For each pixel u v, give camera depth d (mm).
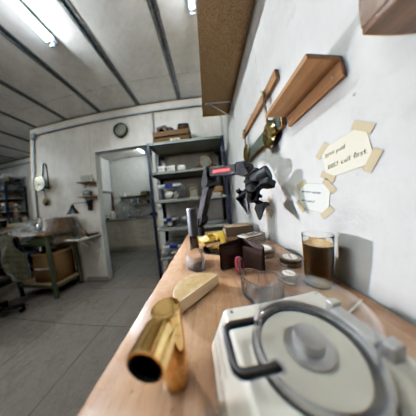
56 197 1911
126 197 3680
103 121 1853
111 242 3240
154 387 140
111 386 140
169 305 150
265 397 83
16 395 596
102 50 1055
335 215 311
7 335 955
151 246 3278
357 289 259
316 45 280
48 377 684
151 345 99
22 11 691
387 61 164
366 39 182
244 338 133
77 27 846
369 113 207
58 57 1025
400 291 181
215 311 258
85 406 119
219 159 1809
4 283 1124
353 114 236
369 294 233
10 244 1282
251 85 712
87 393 621
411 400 68
